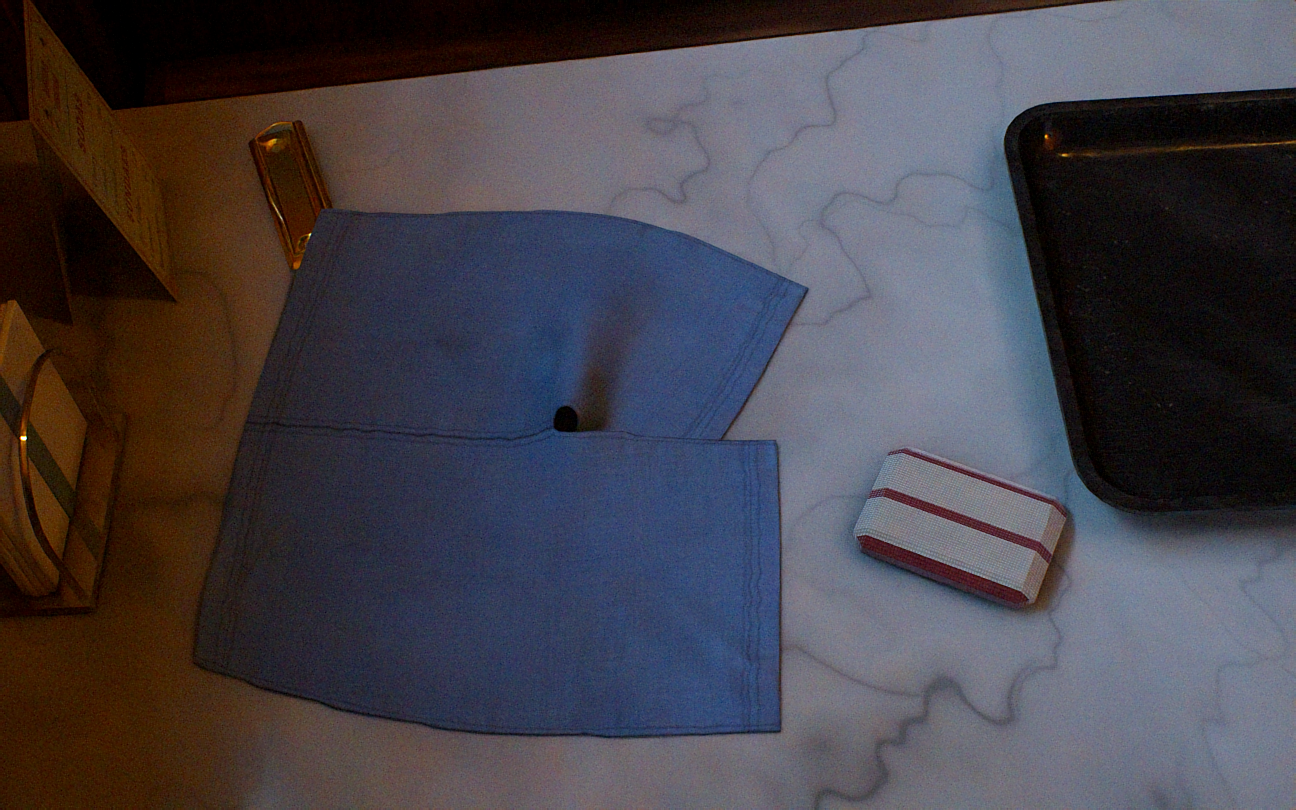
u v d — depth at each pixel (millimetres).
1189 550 869
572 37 1562
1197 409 915
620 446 905
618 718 828
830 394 937
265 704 845
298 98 1094
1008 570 842
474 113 1078
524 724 829
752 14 1568
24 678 860
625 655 848
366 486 914
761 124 1060
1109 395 923
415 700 839
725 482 904
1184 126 1019
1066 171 1020
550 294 982
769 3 1575
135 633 872
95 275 1015
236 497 915
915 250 994
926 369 943
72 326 993
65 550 898
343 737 832
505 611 865
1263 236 983
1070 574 864
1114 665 833
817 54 1093
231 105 1094
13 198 1056
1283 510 879
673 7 1579
